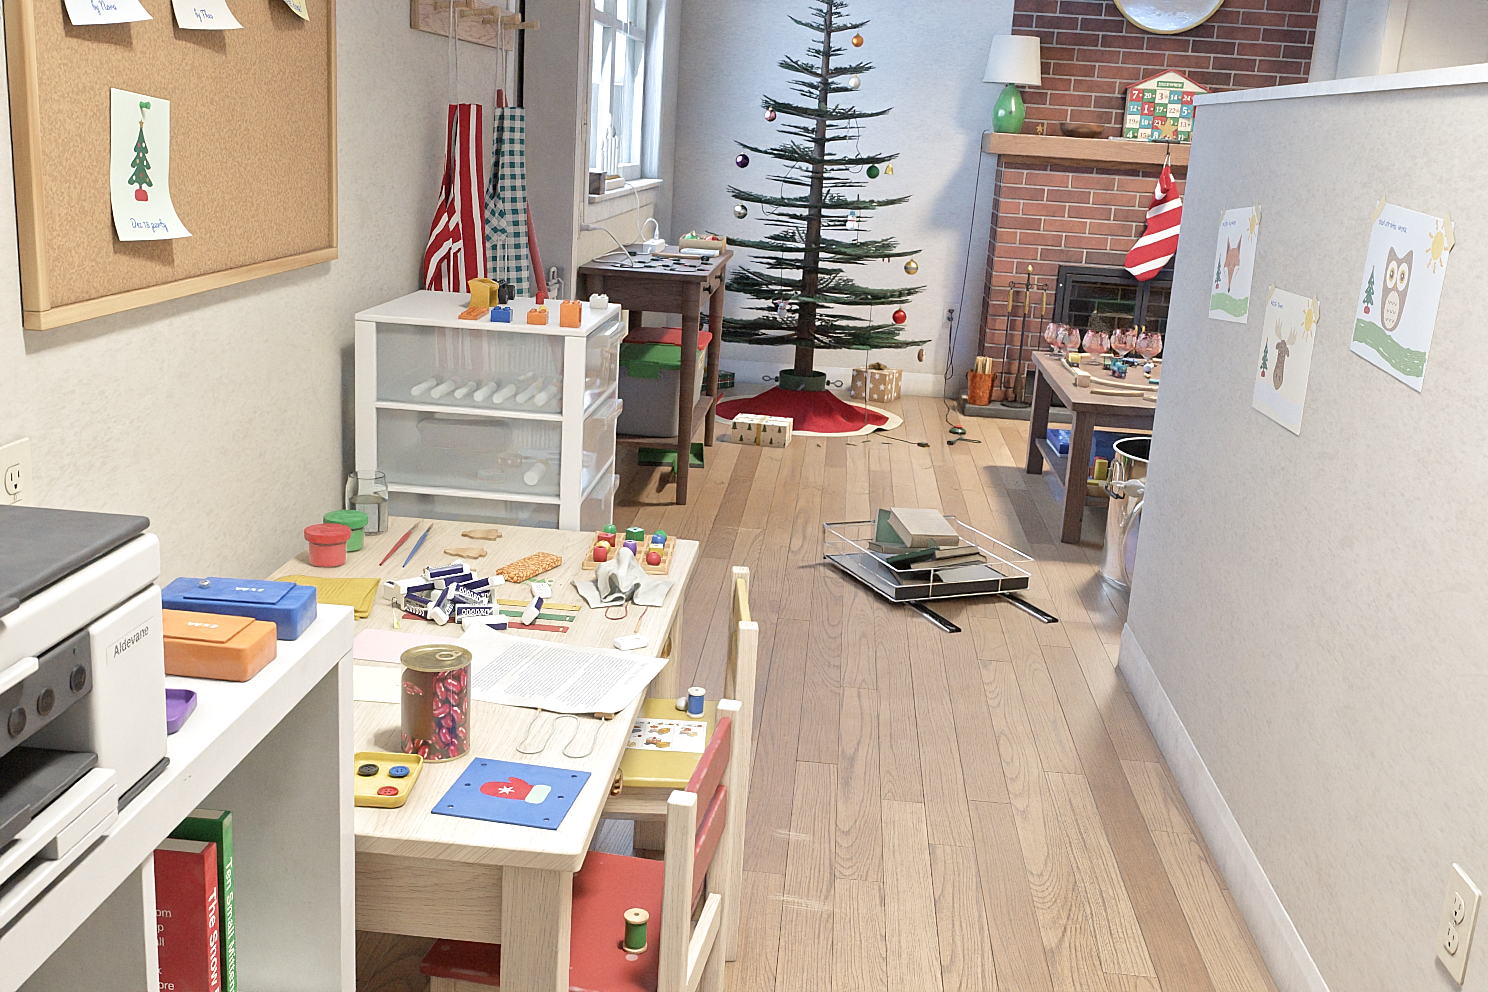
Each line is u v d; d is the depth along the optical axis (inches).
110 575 33.87
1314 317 89.20
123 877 35.04
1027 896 94.22
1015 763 114.29
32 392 59.73
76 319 61.09
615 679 70.38
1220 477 107.96
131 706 35.43
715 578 155.95
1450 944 63.59
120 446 67.47
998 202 254.29
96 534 34.22
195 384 74.85
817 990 82.48
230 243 76.47
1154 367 204.88
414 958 83.08
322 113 88.15
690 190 267.77
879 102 261.35
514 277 129.54
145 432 69.82
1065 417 254.78
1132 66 256.16
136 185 65.92
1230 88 255.66
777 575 158.36
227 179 75.49
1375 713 74.78
